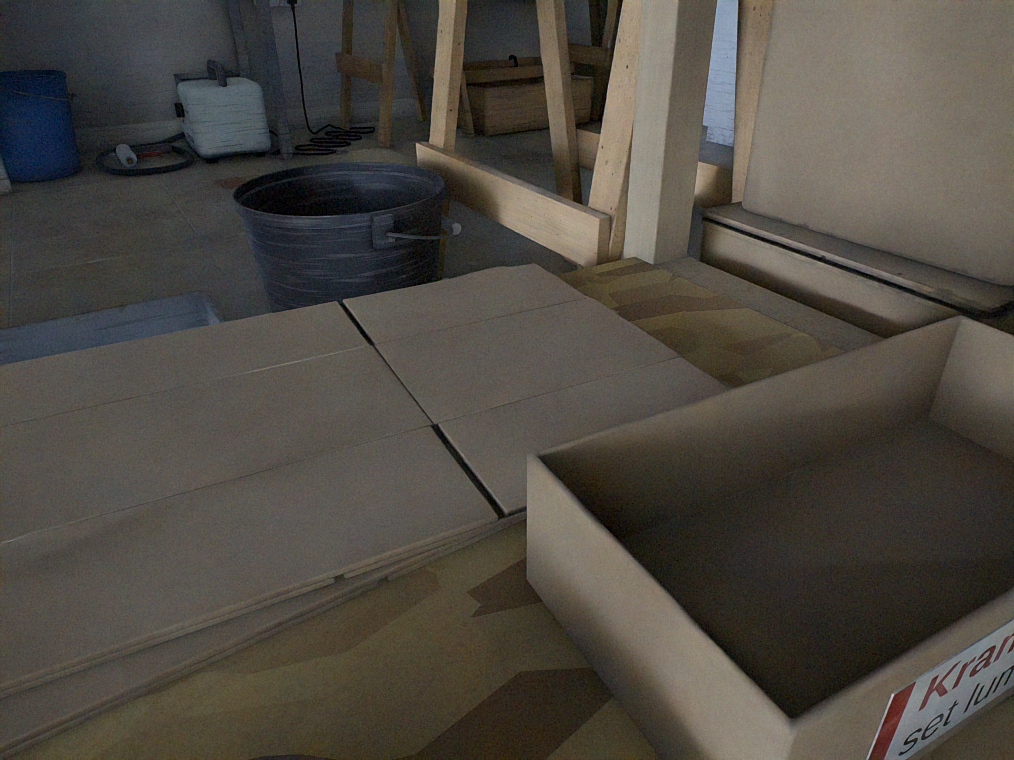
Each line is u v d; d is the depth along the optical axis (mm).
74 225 1555
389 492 357
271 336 512
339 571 311
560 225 808
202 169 1997
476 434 401
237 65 2307
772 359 504
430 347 494
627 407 424
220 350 493
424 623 302
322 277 823
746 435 350
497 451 386
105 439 400
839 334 538
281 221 786
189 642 286
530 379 454
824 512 355
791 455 377
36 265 1340
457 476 367
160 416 420
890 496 366
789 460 378
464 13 993
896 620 296
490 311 546
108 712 267
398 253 837
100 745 255
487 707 267
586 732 258
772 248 655
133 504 350
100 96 2154
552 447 292
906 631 291
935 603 304
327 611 308
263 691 274
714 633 291
